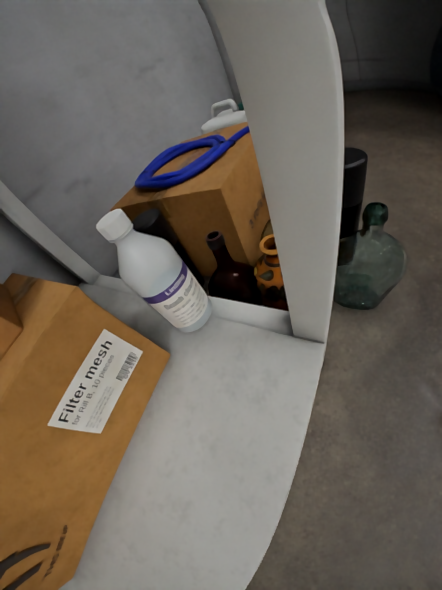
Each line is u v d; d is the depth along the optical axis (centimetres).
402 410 28.0
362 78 122.3
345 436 29.0
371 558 17.3
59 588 13.2
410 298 37.3
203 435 22.2
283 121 7.9
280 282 32.4
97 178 55.4
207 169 42.6
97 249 59.3
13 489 11.8
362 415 29.8
